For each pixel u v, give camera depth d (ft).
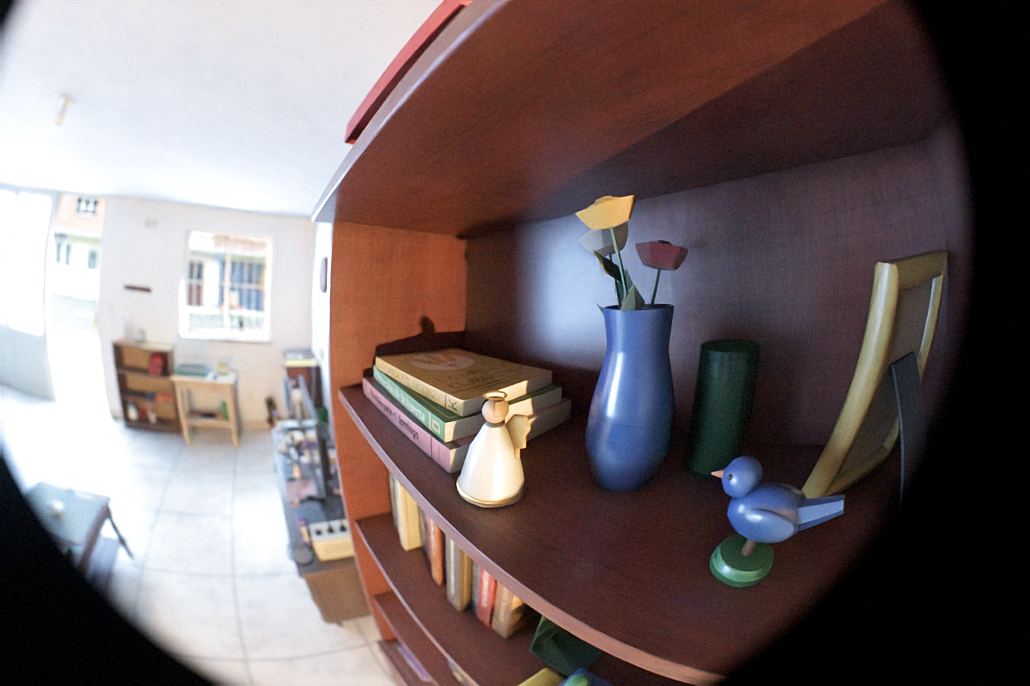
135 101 2.110
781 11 0.166
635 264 1.078
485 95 0.495
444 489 0.646
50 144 1.775
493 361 1.361
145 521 1.701
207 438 5.773
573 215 1.358
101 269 4.883
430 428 0.868
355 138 1.598
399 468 0.740
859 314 0.339
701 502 0.400
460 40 0.363
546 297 1.441
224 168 4.795
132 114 2.321
